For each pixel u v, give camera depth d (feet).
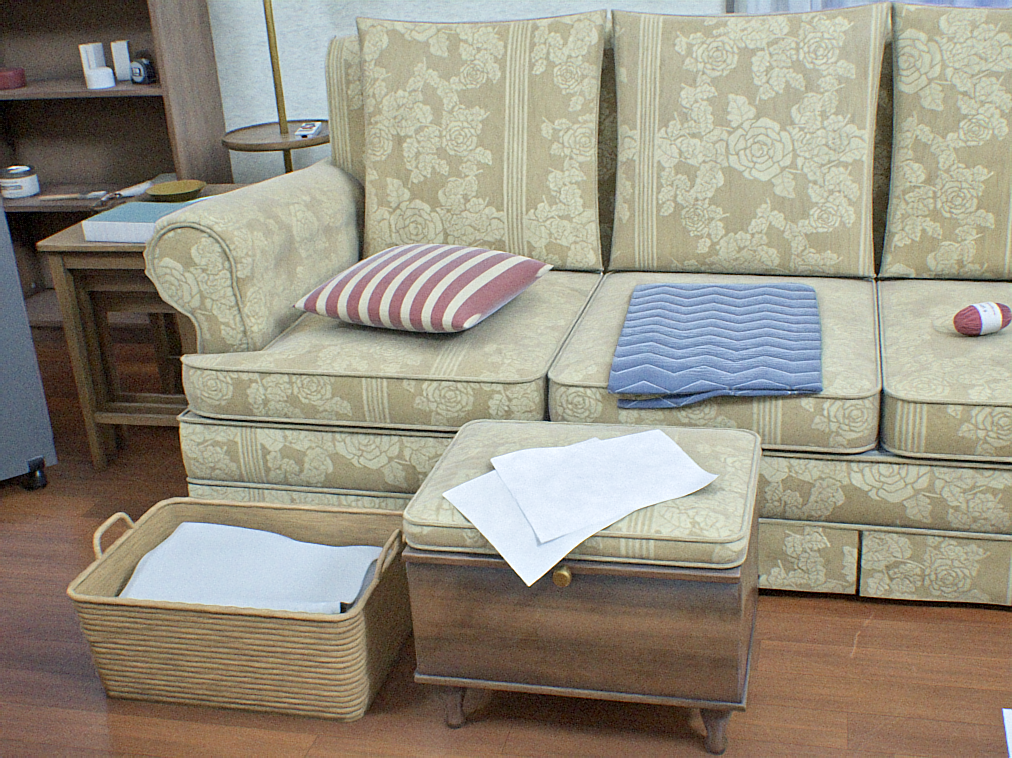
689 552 5.643
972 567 7.027
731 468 6.194
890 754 6.058
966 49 8.084
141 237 8.808
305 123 11.435
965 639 6.895
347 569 6.897
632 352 7.307
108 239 8.911
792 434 6.954
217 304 7.834
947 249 8.291
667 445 6.361
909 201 8.333
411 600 6.126
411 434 7.571
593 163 8.903
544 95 8.768
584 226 8.925
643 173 8.715
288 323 8.352
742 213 8.512
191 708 6.775
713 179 8.513
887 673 6.656
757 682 6.658
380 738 6.429
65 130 12.787
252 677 6.570
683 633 5.826
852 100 8.300
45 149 12.922
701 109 8.488
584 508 5.863
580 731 6.375
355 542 7.410
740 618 5.733
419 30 9.003
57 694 6.978
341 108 9.576
